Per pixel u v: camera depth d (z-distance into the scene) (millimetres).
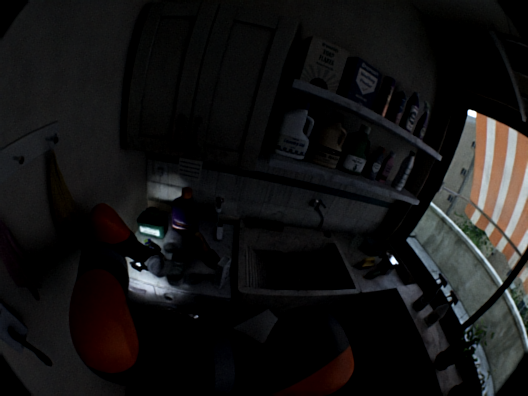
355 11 646
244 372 215
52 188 296
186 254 951
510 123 344
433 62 757
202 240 1044
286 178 1176
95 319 148
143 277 740
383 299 1207
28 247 213
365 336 1239
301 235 1314
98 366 115
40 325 173
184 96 626
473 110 655
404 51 753
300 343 295
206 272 893
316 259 1401
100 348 127
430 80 837
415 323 680
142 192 1076
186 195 953
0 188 112
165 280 774
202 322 883
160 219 1030
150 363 199
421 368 573
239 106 676
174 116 661
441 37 619
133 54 534
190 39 510
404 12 584
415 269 1063
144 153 994
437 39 640
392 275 1129
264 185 1190
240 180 1161
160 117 662
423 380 488
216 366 207
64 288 355
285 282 1211
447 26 475
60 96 263
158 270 653
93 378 314
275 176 1164
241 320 1092
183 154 746
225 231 1197
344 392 911
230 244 1112
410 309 773
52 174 291
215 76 600
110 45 371
